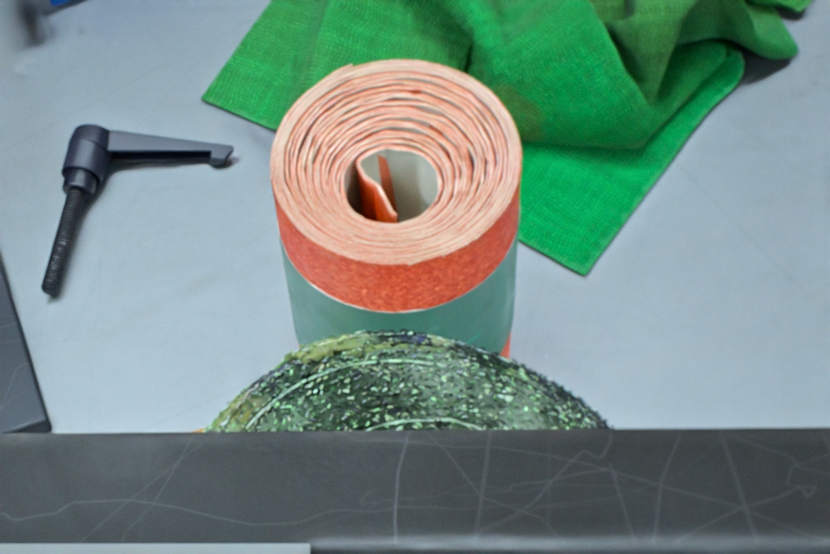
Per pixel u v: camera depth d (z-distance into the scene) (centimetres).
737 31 49.6
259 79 53.5
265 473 6.3
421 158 40.3
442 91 41.0
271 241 50.7
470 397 15.8
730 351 46.9
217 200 51.7
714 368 46.8
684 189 49.7
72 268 51.2
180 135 53.1
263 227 51.0
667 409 46.3
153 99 54.0
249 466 6.4
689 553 5.8
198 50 54.7
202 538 6.0
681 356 47.1
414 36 52.1
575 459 6.3
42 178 53.0
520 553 5.9
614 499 6.1
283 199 40.1
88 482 6.4
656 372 46.9
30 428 48.0
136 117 53.7
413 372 15.8
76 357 49.7
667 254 48.7
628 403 46.6
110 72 54.7
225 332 49.4
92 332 50.0
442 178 40.2
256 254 50.6
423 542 5.9
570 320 48.1
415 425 15.5
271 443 6.5
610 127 48.8
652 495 6.1
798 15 52.2
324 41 51.6
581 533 5.9
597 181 50.0
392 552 6.0
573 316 48.1
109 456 6.5
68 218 51.1
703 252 48.6
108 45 55.3
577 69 48.5
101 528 6.1
